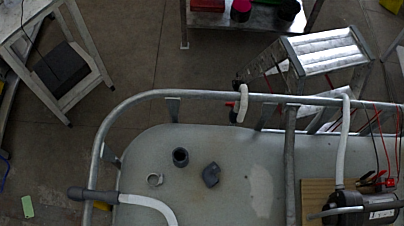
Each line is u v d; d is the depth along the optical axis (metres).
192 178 0.583
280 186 0.608
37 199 1.605
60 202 1.604
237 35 2.103
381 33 2.166
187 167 0.592
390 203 0.439
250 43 2.073
